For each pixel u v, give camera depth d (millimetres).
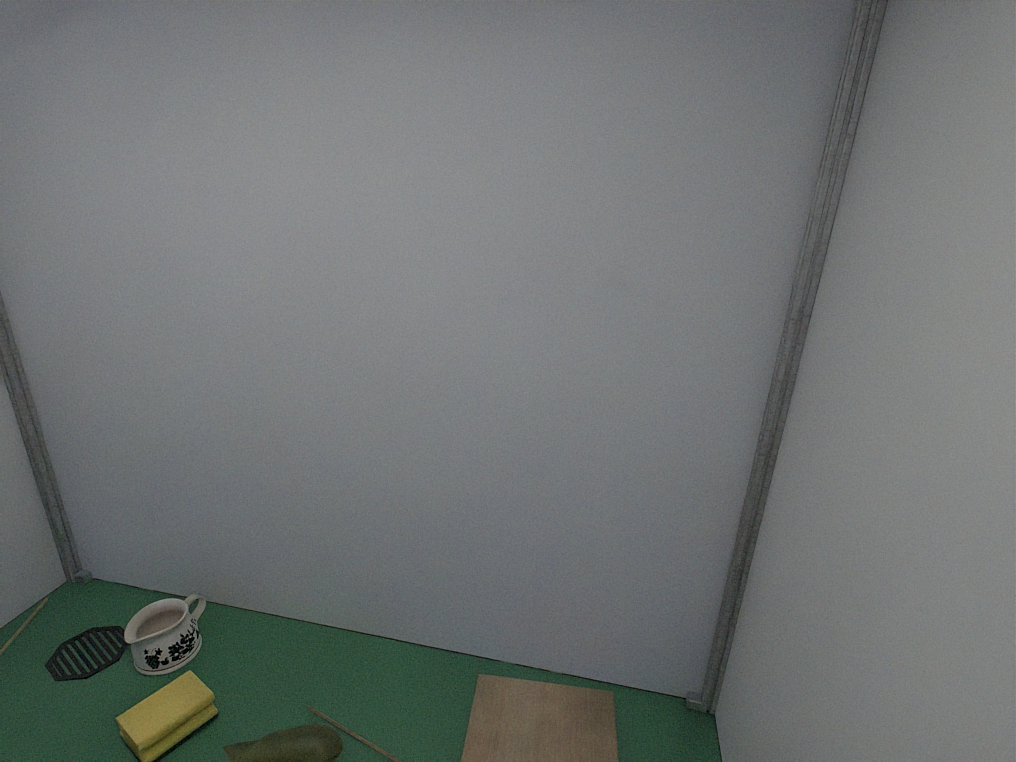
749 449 693
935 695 326
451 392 751
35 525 962
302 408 810
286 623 958
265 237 728
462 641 905
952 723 309
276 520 897
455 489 804
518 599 851
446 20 597
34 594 973
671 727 805
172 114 696
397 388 766
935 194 387
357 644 922
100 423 902
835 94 550
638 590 800
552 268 665
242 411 834
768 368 655
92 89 706
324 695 830
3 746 739
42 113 732
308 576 925
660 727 804
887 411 419
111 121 716
